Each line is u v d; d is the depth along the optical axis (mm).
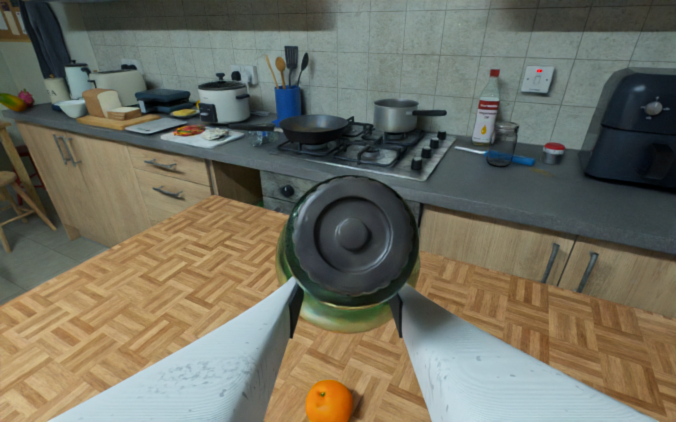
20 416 522
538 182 1025
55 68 2362
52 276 2088
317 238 74
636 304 886
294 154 1240
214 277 805
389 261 71
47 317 699
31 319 694
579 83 1195
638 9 1051
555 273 947
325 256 73
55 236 2484
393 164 1146
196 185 1501
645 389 553
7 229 2574
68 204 2181
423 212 1051
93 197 1986
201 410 61
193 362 77
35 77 2767
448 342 85
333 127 1359
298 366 595
